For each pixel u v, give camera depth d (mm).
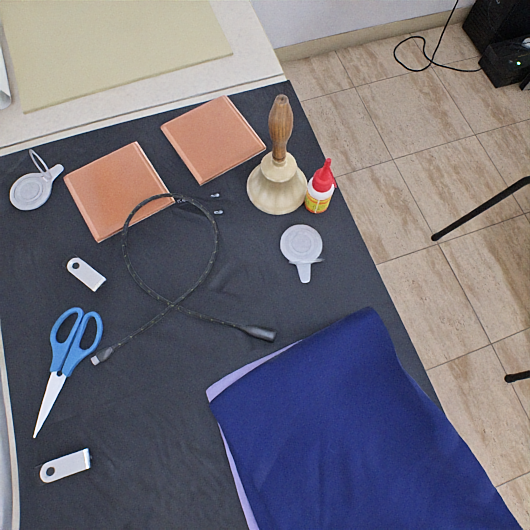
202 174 497
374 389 399
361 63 1560
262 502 363
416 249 1283
